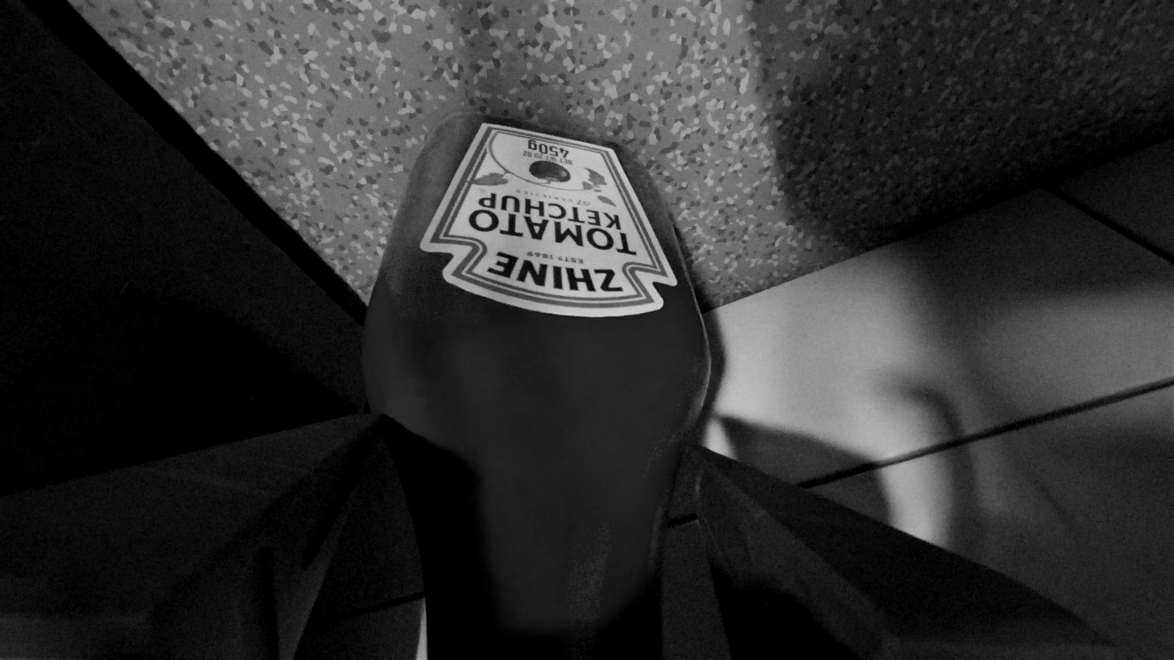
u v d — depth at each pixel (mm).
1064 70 180
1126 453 135
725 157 191
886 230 220
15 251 110
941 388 168
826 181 202
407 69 162
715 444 188
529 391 95
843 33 166
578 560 80
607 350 106
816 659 57
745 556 77
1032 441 146
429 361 95
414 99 168
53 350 110
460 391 93
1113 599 118
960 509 142
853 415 174
